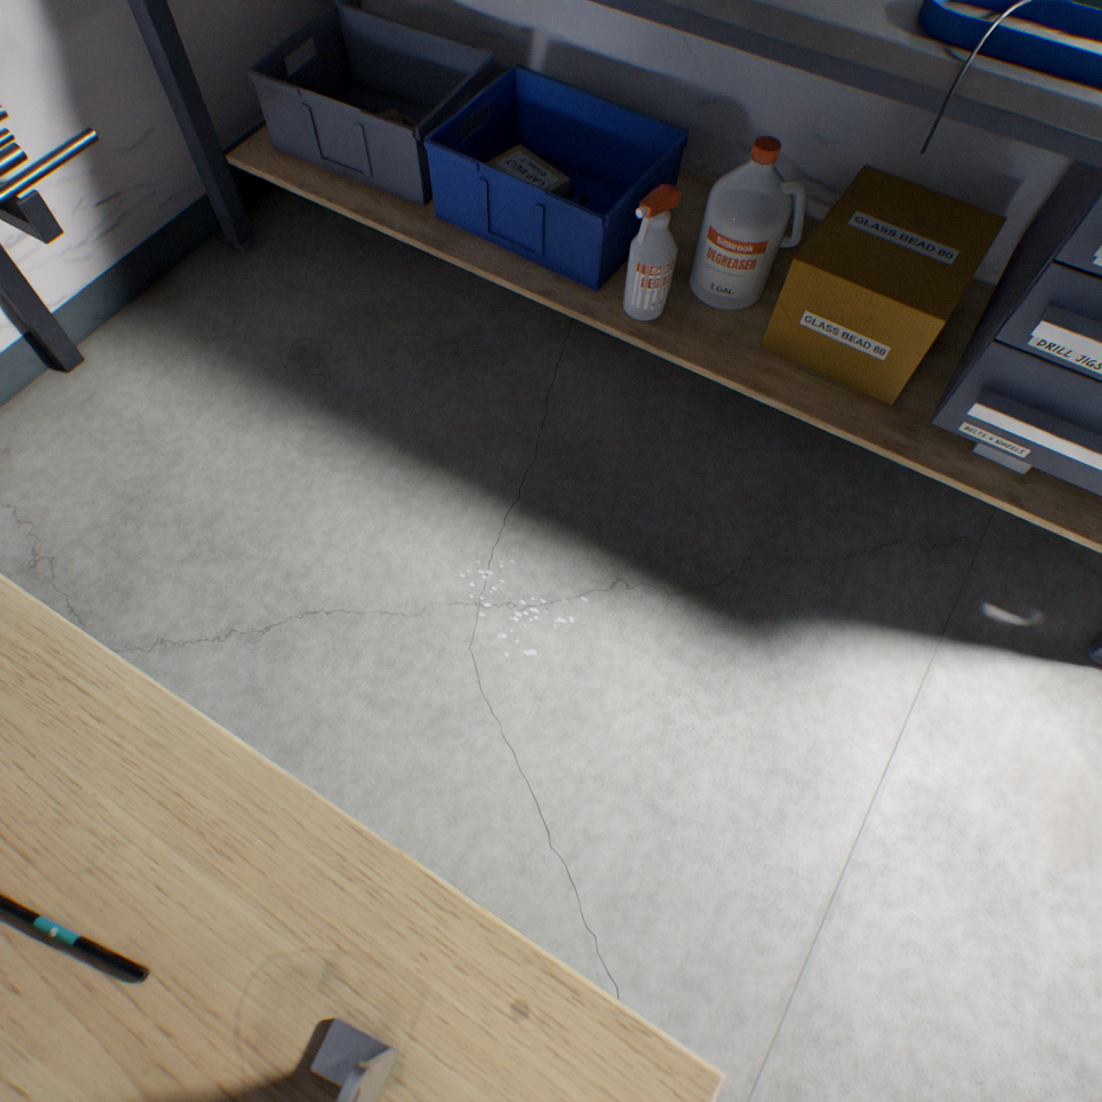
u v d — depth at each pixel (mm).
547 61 1724
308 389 1672
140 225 1719
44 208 1175
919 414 1356
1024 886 1201
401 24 1634
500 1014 340
